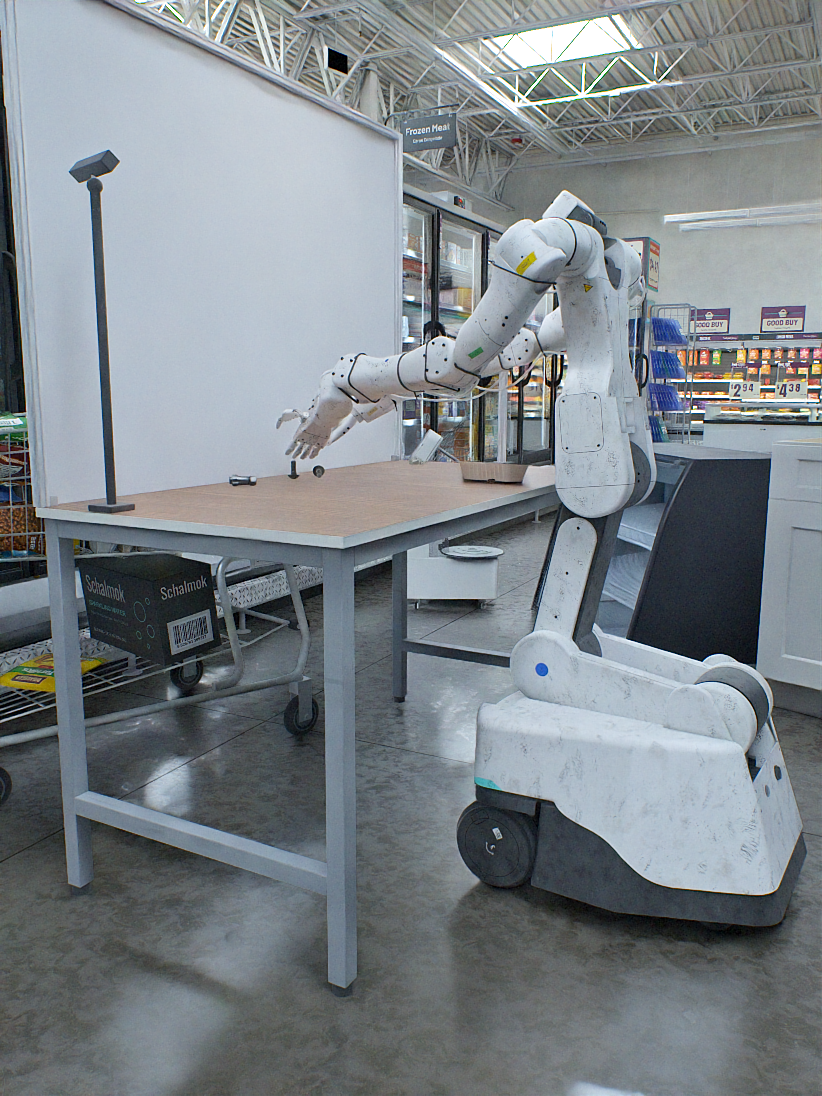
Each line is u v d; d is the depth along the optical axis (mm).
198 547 1557
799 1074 1381
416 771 2472
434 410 5694
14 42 1592
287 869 1567
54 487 1767
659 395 10593
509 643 3727
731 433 12882
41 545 2154
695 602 3359
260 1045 1437
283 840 2091
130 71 1843
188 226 2024
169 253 1980
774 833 1740
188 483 2094
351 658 1466
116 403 1886
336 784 1487
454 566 4266
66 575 1753
